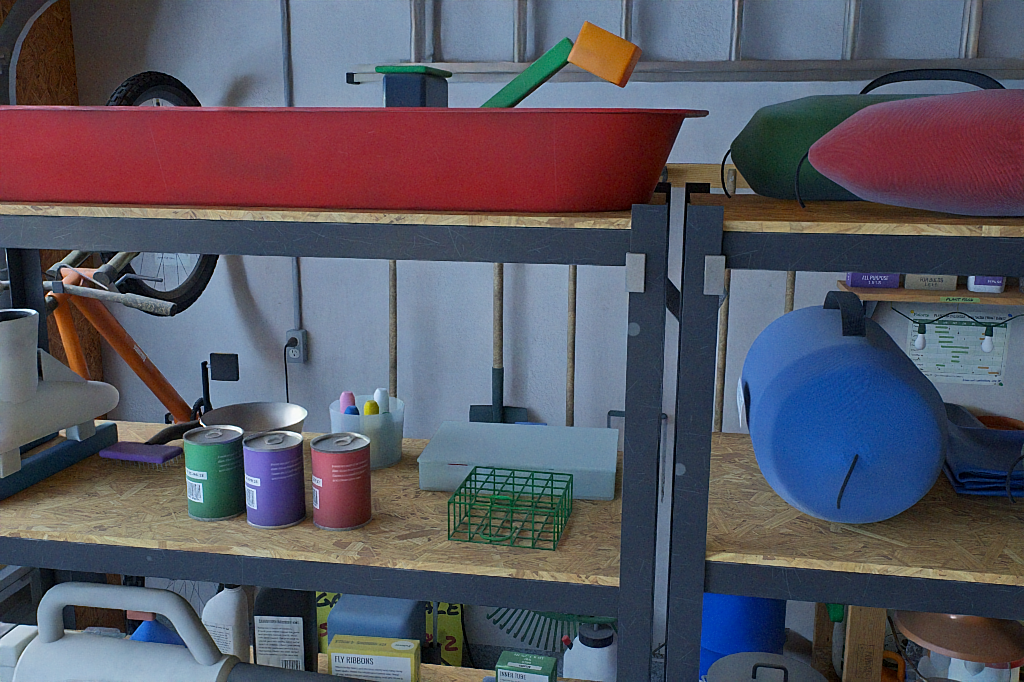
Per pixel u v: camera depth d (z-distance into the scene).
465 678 1.609
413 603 2.926
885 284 2.735
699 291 0.995
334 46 2.989
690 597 1.067
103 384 1.459
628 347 1.020
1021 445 1.336
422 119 1.017
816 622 3.059
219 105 3.092
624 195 1.069
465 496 1.246
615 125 0.999
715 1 2.774
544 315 3.055
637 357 1.021
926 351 2.876
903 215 1.048
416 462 1.456
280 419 1.554
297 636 1.560
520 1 2.748
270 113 1.042
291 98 3.047
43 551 1.208
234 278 3.209
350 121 1.032
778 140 1.225
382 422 1.442
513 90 1.191
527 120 0.999
